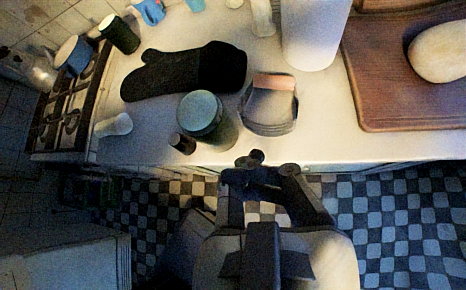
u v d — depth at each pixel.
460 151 0.246
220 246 0.092
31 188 1.010
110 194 1.386
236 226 0.122
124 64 0.540
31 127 0.655
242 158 0.185
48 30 0.582
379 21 0.326
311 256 0.072
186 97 0.265
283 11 0.269
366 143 0.305
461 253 0.761
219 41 0.417
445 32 0.226
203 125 0.251
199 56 0.427
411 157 0.273
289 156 0.340
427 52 0.240
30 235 0.807
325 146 0.326
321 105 0.344
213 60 0.411
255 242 0.070
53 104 0.699
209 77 0.406
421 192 0.889
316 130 0.337
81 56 0.551
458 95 0.250
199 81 0.412
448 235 0.791
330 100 0.341
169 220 1.313
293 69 0.377
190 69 0.424
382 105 0.291
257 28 0.396
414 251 0.826
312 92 0.355
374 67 0.309
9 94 0.886
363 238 0.947
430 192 0.869
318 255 0.072
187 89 0.423
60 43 0.664
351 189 1.035
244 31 0.436
